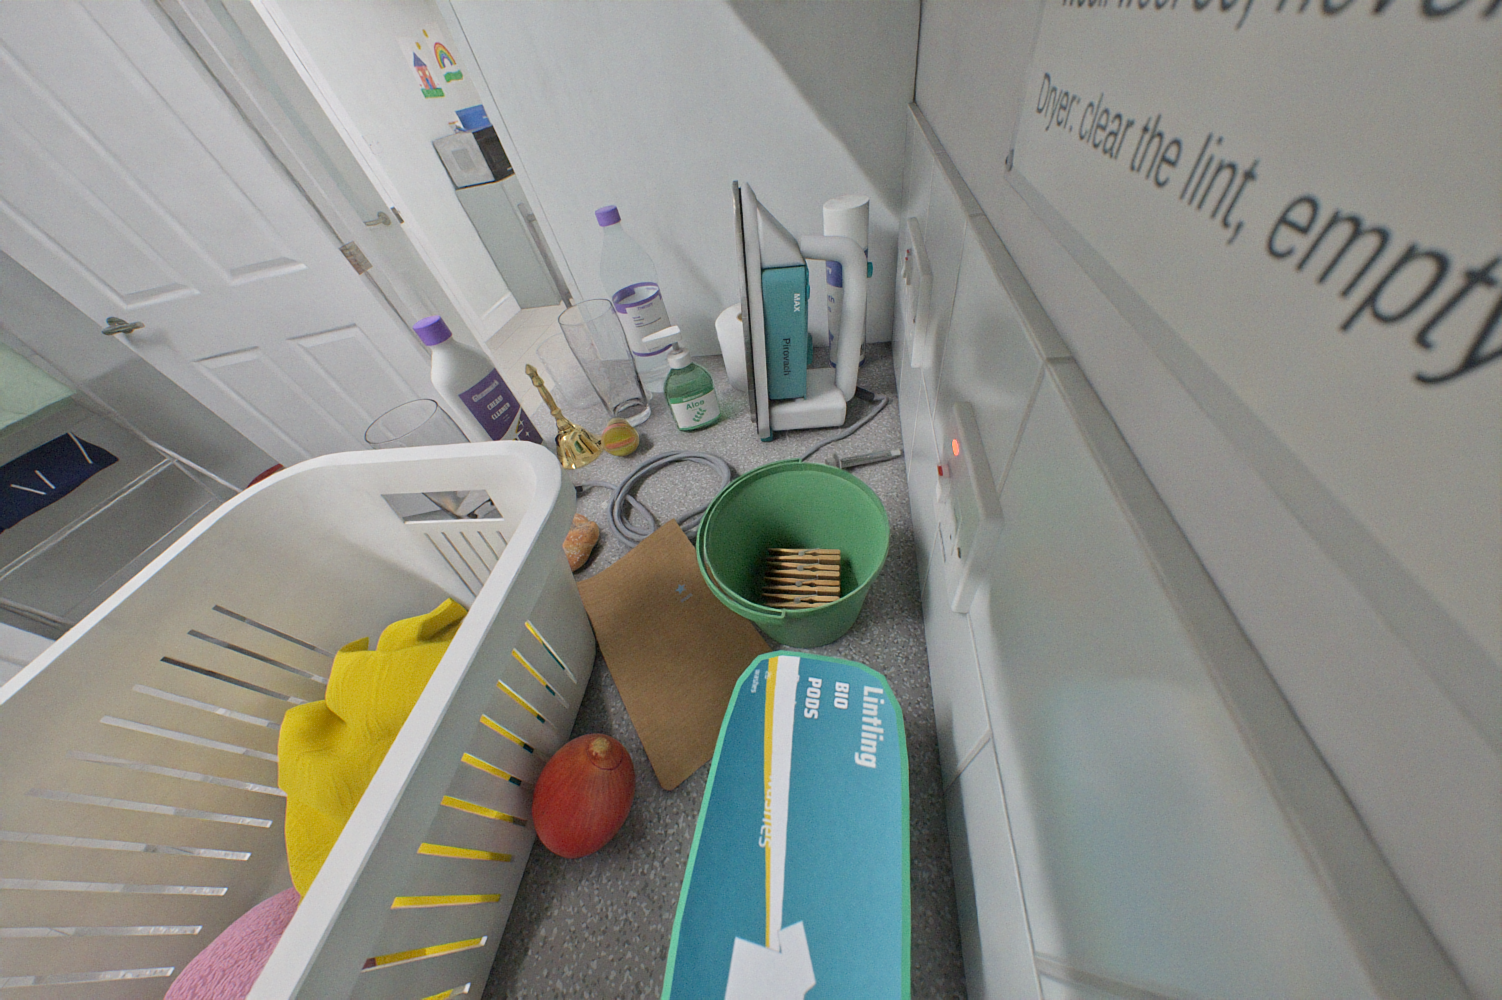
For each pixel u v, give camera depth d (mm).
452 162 2970
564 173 621
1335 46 63
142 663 304
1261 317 75
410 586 453
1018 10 194
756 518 432
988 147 237
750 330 496
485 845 271
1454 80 51
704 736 363
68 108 1026
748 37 493
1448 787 54
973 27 266
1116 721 108
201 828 317
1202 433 93
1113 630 109
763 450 594
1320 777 67
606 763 301
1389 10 57
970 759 240
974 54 264
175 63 991
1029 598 160
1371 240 59
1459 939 53
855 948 191
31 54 962
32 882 1243
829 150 556
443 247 3025
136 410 1726
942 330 314
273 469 2081
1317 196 66
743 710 265
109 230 1192
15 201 1130
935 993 251
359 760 291
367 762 292
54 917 261
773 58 502
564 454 634
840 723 251
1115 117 116
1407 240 55
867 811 222
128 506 1707
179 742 314
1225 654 80
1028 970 161
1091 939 119
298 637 383
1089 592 120
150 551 1761
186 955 303
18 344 1482
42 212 1151
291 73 1559
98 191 1132
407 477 371
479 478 361
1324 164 65
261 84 1122
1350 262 61
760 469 414
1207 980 80
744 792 237
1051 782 143
